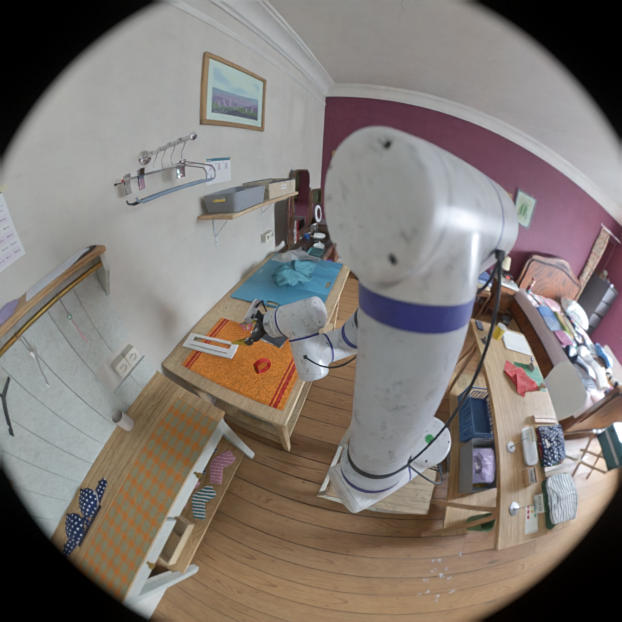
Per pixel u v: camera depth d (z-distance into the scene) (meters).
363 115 1.754
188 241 0.869
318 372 0.632
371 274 0.157
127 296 0.598
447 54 0.452
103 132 0.239
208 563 0.475
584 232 1.149
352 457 0.327
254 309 0.690
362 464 0.300
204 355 0.903
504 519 0.273
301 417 1.442
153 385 0.732
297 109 1.298
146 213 0.579
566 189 1.045
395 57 0.703
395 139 0.093
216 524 0.722
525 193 1.479
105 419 0.470
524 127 0.835
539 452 0.422
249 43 0.445
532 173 1.265
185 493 0.482
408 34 0.389
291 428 1.188
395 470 0.293
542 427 0.498
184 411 0.673
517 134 1.034
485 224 0.126
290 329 0.642
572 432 0.676
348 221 0.165
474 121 1.259
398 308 0.166
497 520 0.289
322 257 1.795
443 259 0.131
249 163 1.089
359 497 0.345
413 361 0.177
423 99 1.323
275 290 1.324
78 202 0.281
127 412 0.592
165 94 0.348
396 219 0.116
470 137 1.436
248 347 0.966
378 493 0.325
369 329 0.202
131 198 0.482
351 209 0.156
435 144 1.704
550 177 1.122
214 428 0.653
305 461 1.175
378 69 0.966
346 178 0.148
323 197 2.653
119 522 0.226
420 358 0.173
